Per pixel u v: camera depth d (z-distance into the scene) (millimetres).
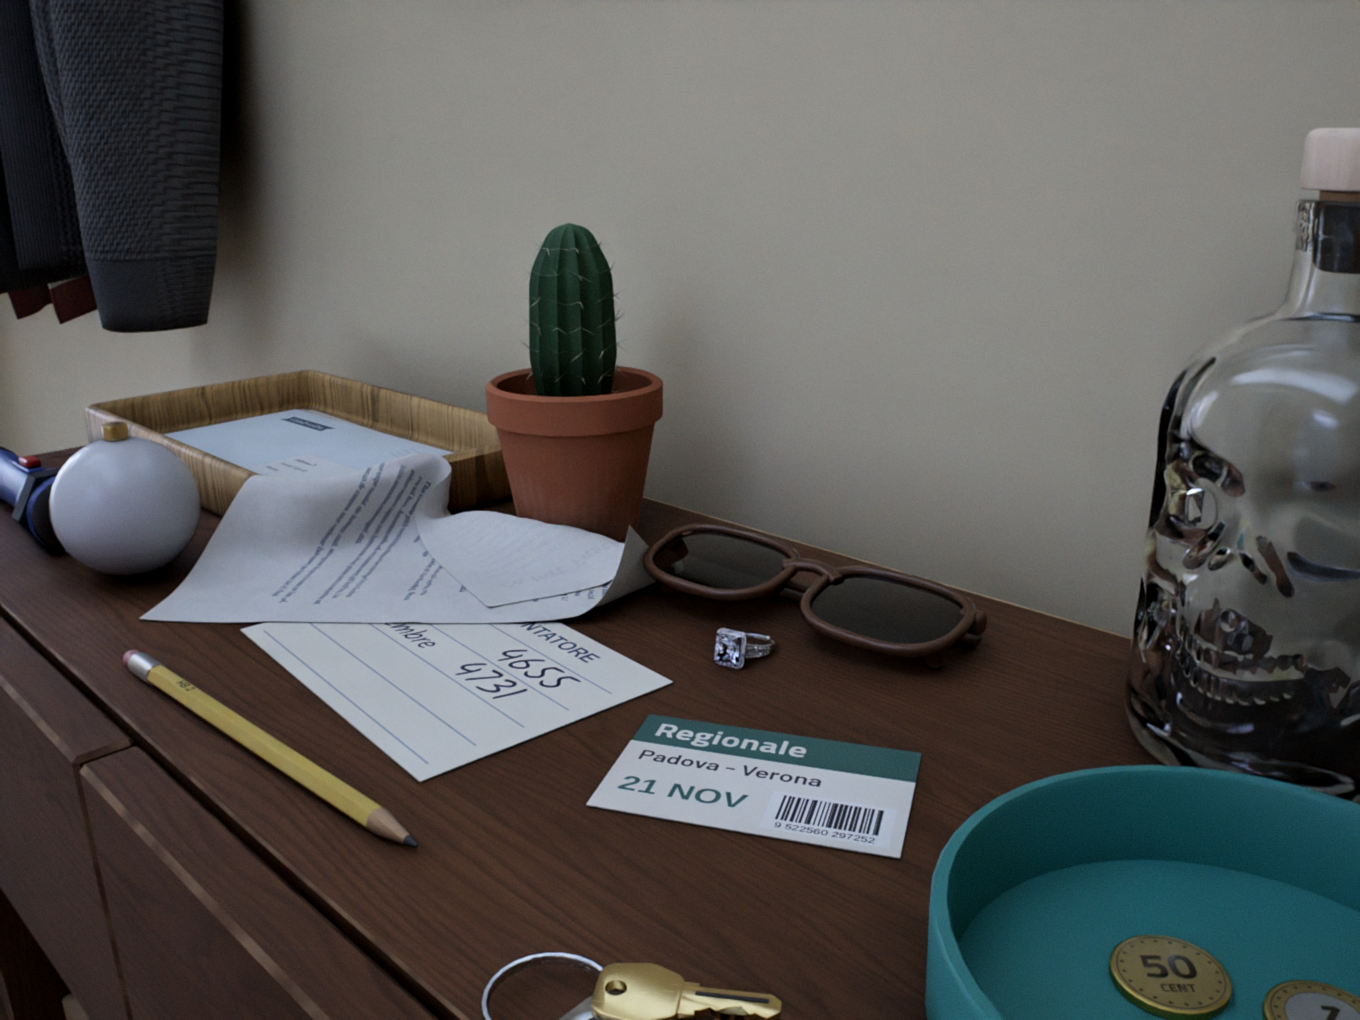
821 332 500
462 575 465
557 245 478
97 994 385
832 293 491
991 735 339
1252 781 257
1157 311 393
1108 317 407
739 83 501
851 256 480
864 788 310
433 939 252
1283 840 255
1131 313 400
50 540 489
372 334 769
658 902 264
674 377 572
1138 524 416
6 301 1378
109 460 443
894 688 369
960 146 433
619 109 557
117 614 432
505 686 371
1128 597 425
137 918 317
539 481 489
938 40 429
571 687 370
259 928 256
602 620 425
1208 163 370
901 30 439
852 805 302
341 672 381
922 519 485
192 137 763
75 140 717
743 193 514
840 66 462
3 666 389
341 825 295
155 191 750
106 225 737
